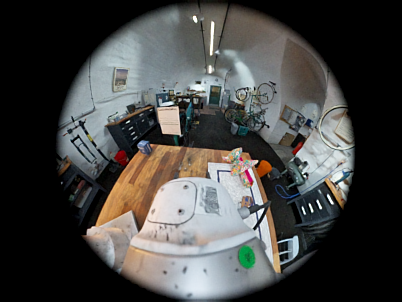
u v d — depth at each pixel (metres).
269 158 1.685
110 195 0.162
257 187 0.284
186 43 0.985
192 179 0.060
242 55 1.245
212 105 6.725
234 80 3.649
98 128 0.719
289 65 0.501
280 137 2.162
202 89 5.691
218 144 1.934
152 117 2.150
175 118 0.887
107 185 0.701
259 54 0.818
